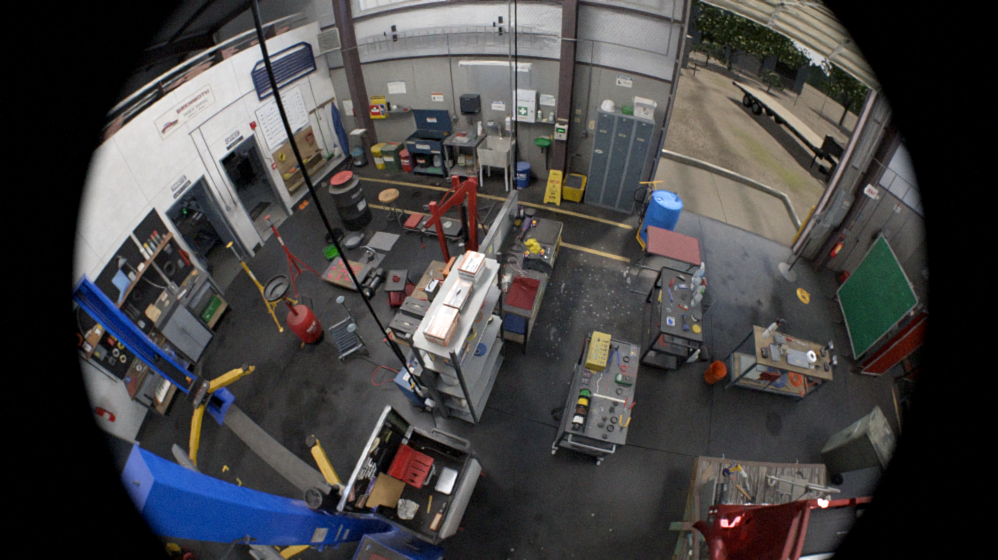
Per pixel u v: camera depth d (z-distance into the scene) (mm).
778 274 4599
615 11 3397
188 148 3093
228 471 2682
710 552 1301
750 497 2095
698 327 3059
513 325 3865
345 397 3542
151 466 515
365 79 5483
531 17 3897
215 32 4680
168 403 2956
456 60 4775
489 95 5167
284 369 3741
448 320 2102
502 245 3915
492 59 4604
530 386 3646
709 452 2925
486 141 5793
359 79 5477
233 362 3749
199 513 631
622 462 3006
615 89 4352
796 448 2656
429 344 2114
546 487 2898
